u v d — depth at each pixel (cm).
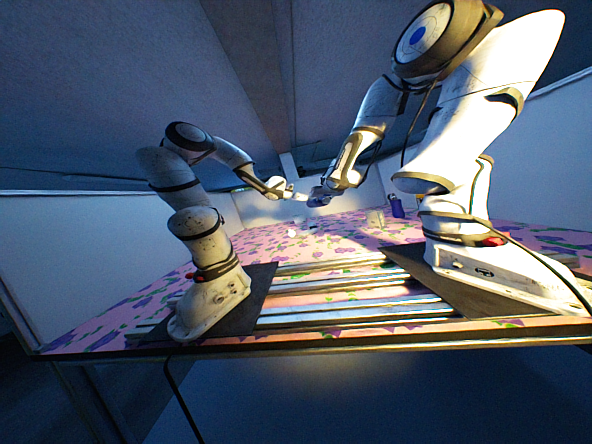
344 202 148.8
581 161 39.6
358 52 60.4
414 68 23.7
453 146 25.0
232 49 43.5
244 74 52.6
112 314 46.9
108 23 37.9
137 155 32.8
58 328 40.9
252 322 29.2
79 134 76.7
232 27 38.2
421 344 25.8
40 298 39.8
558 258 30.8
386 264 45.1
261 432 45.4
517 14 57.3
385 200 142.4
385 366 55.4
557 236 42.5
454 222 29.7
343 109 103.2
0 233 37.5
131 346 32.9
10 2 31.8
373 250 55.7
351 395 49.6
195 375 65.1
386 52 63.1
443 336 23.9
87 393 39.6
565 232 43.7
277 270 49.5
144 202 72.9
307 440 42.3
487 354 53.2
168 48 46.0
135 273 60.8
